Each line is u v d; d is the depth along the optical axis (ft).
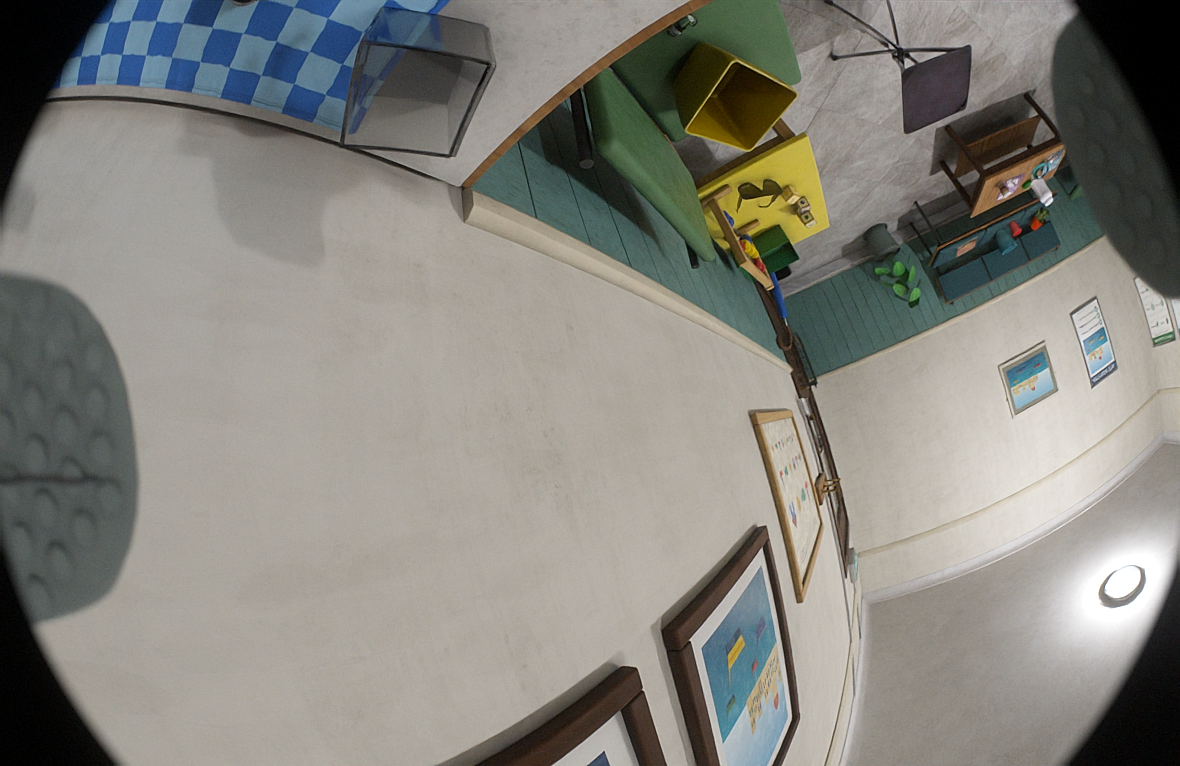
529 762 0.528
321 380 0.640
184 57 0.232
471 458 0.868
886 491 8.093
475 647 0.661
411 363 0.830
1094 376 3.619
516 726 0.617
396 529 0.656
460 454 0.848
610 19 0.631
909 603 6.445
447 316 0.965
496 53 0.667
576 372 1.323
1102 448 3.183
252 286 0.556
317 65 0.501
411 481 0.726
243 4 0.200
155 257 0.364
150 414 0.329
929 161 5.032
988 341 6.379
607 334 1.590
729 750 1.080
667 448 1.632
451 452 0.831
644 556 1.228
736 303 4.217
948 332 7.212
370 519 0.623
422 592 0.638
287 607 0.423
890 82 3.241
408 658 0.545
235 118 0.527
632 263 2.065
